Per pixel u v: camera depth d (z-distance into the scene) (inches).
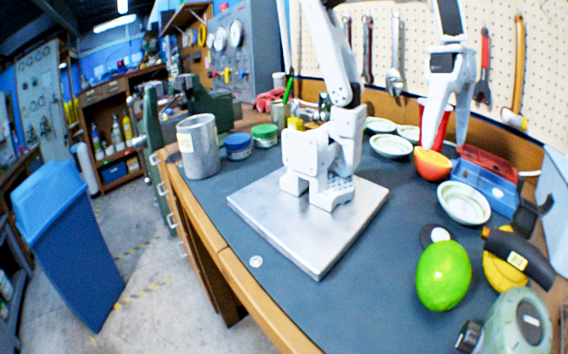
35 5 42.85
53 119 90.65
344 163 11.41
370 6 20.70
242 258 9.07
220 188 13.98
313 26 9.15
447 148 17.80
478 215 8.84
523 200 5.09
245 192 12.34
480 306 5.14
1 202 21.08
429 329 5.31
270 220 10.23
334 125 10.40
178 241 60.25
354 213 10.27
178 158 18.90
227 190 13.75
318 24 9.01
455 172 13.32
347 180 11.59
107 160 80.63
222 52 38.49
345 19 23.92
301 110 23.21
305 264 8.03
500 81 11.99
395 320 6.00
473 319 4.87
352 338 5.78
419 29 17.35
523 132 11.46
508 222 8.19
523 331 1.97
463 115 7.25
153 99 14.76
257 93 34.12
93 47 148.69
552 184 6.10
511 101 11.49
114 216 69.00
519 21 7.60
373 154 17.19
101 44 155.03
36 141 80.47
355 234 9.23
